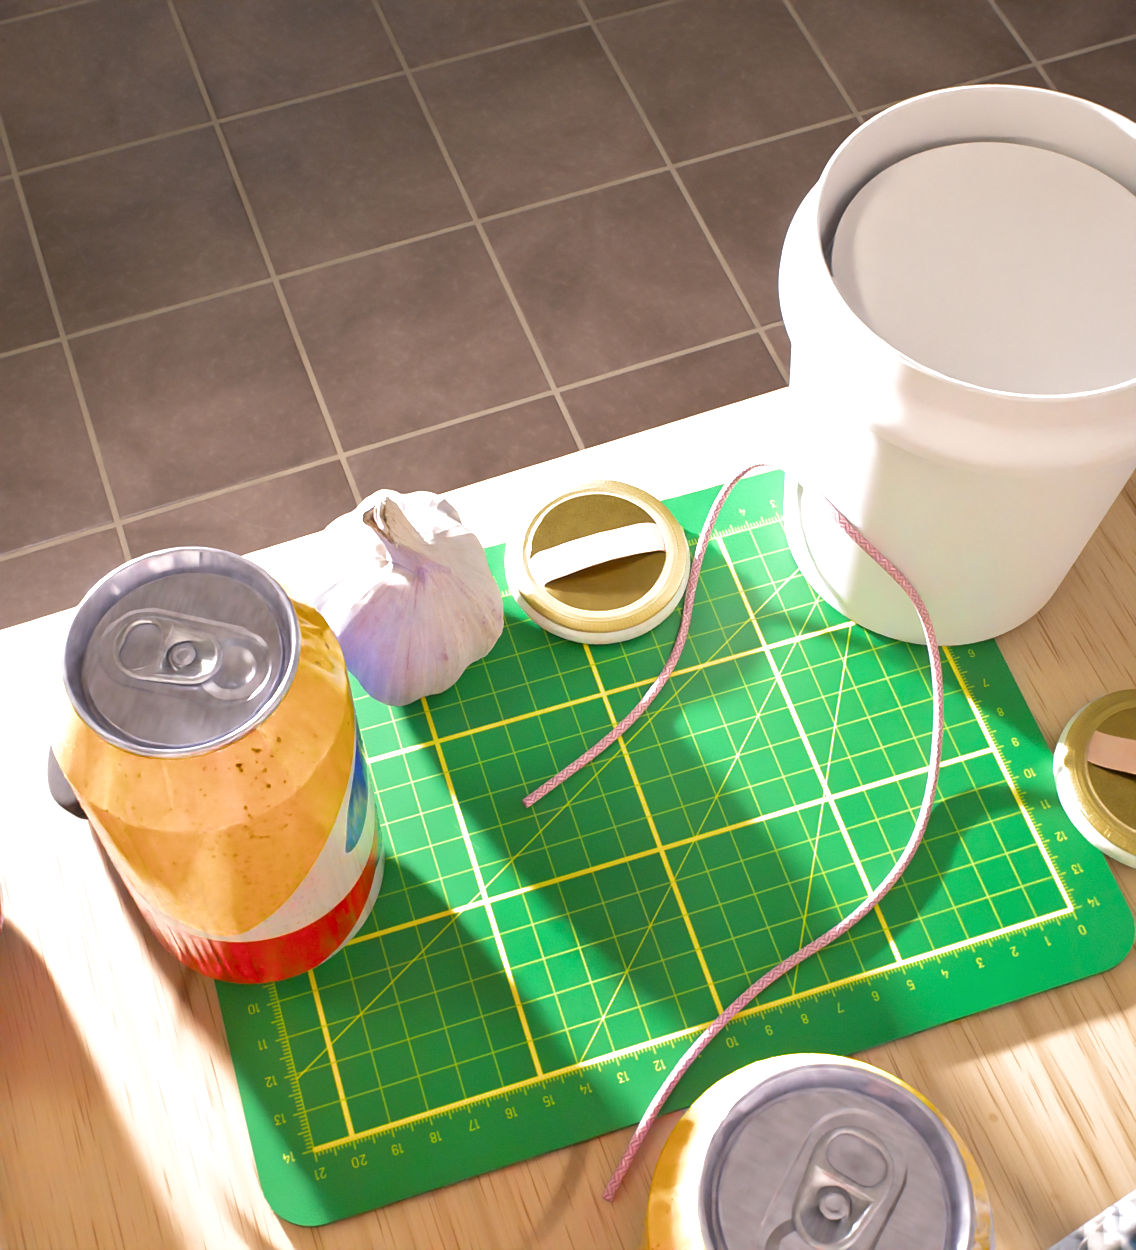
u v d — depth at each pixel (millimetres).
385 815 495
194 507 1450
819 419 462
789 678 517
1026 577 488
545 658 520
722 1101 341
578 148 1651
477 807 497
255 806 378
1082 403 411
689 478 556
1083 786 490
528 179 1631
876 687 516
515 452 1478
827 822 494
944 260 447
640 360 1526
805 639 524
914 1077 462
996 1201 446
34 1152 452
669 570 524
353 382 1514
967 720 510
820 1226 323
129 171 1636
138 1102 458
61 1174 449
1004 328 437
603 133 1660
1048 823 494
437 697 514
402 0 1750
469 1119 453
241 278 1572
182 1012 470
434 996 469
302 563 540
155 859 393
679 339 1538
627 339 1538
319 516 1446
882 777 501
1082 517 465
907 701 513
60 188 1626
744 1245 322
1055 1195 447
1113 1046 466
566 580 523
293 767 380
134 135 1659
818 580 524
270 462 1473
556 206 1615
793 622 526
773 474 553
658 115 1672
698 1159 331
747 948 476
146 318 1549
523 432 1488
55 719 384
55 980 475
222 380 1515
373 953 475
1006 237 451
